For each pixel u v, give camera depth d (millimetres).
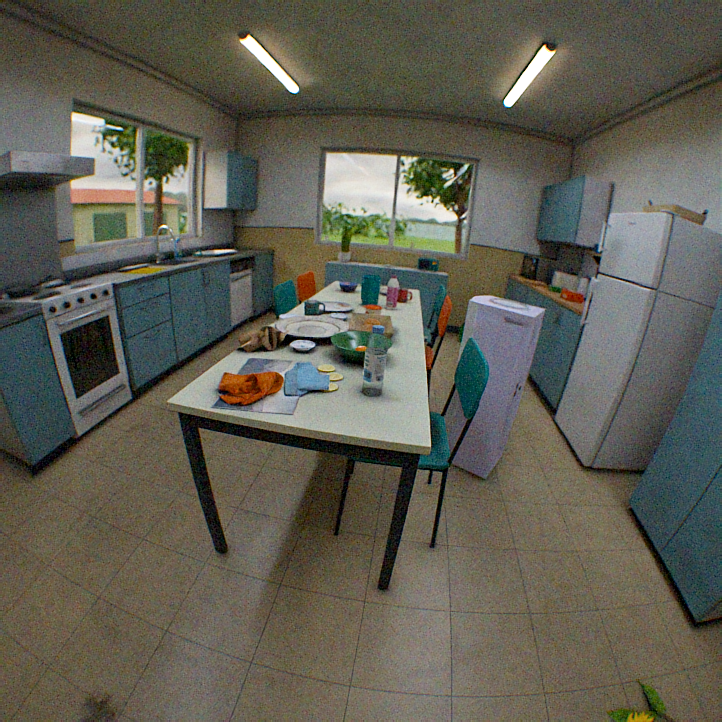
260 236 4240
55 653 638
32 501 1180
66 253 1833
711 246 1184
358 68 2313
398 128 3454
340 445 875
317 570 1202
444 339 4112
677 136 1489
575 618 975
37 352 1290
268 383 962
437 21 1485
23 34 883
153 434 1873
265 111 3482
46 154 1149
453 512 1545
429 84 2512
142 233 2692
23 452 1251
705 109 1169
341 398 1000
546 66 1740
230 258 3222
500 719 668
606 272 1788
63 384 1501
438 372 3139
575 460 1956
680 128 1439
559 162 3293
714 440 973
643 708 588
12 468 1324
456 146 3446
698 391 1110
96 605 855
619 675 721
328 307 1999
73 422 1600
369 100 3086
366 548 1325
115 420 1940
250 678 772
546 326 2734
